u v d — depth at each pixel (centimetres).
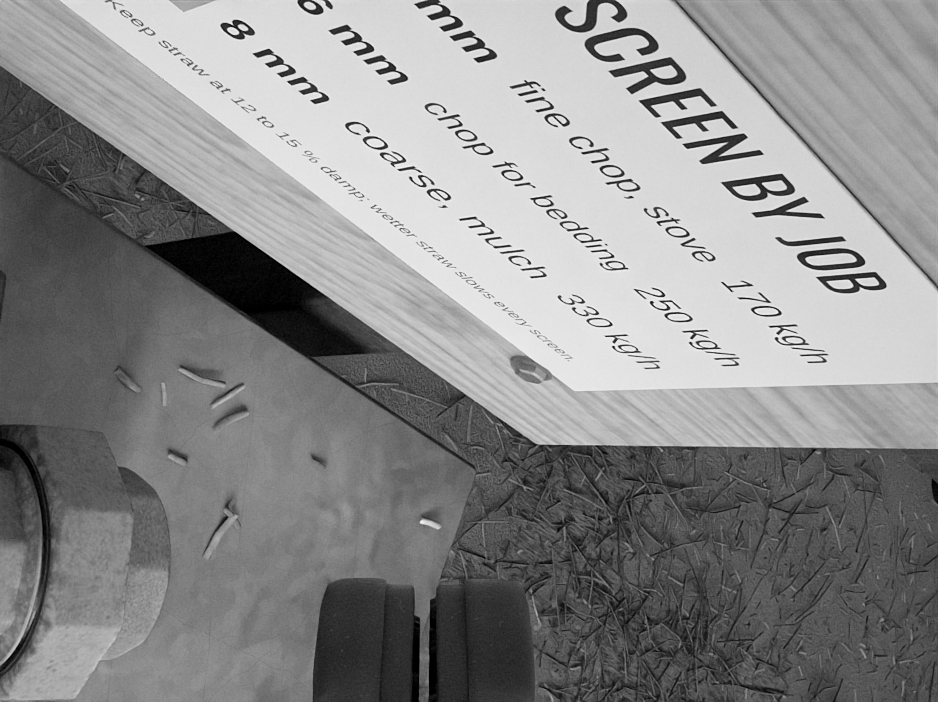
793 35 27.6
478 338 46.4
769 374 41.3
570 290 40.6
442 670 15.8
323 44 33.1
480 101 33.1
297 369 51.8
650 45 29.1
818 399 42.1
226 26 33.8
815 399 42.2
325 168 38.7
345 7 31.5
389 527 54.4
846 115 29.3
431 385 172.6
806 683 223.3
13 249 44.6
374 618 16.5
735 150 31.5
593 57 30.1
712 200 33.7
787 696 218.9
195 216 150.8
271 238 44.6
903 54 27.1
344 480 53.1
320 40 33.0
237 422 50.0
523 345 45.3
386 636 16.3
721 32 28.2
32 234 45.0
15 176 44.7
